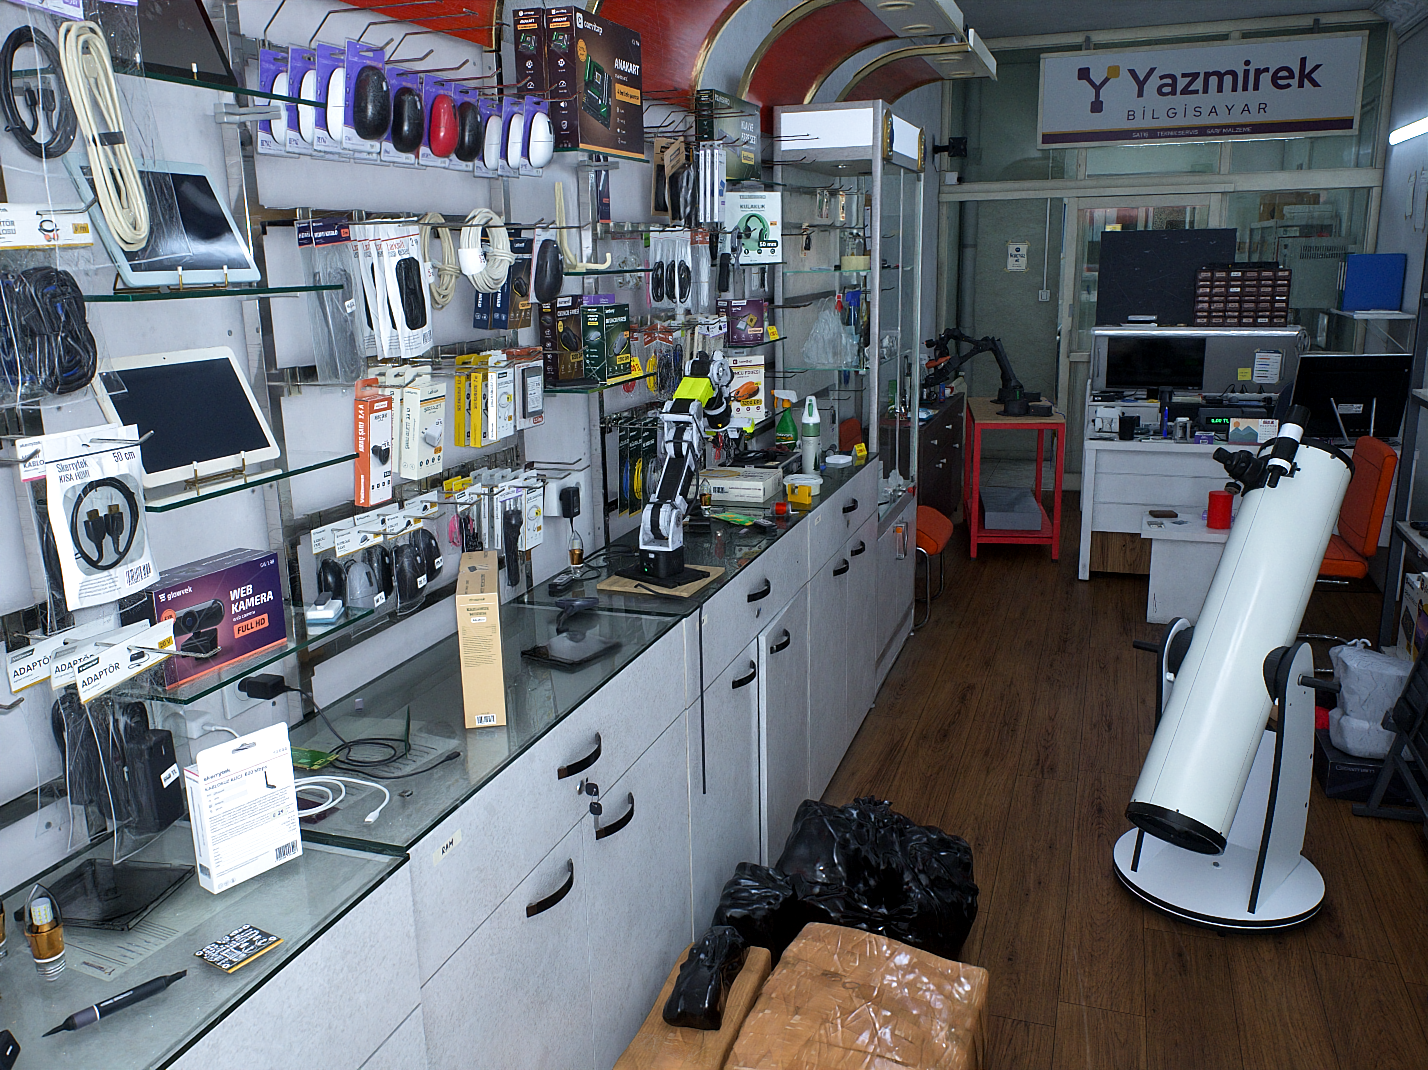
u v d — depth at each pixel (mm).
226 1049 1147
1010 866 3278
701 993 2092
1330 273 8057
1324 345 8313
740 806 2811
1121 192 7689
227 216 1574
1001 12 6936
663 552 2536
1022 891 3150
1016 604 5678
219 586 1506
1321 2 6839
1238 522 3095
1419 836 3396
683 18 3084
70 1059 1085
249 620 1557
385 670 2122
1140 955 2856
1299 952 2854
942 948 2709
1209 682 2884
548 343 2576
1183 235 7609
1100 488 5929
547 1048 1873
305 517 1852
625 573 2589
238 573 1533
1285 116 7276
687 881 2482
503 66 2390
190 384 1536
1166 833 2974
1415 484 6023
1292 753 2939
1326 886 3143
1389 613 4658
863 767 3925
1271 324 7471
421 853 1484
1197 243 7589
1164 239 7649
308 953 1260
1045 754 3996
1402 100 6857
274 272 1782
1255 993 2702
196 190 1536
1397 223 6788
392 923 1410
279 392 1765
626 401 3094
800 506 3373
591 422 2879
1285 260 8603
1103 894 3127
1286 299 7341
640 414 3134
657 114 3178
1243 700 2848
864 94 5018
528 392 2325
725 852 2717
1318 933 2931
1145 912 3039
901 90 5366
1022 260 9178
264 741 1369
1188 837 2920
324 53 1640
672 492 2588
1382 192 7241
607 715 2023
